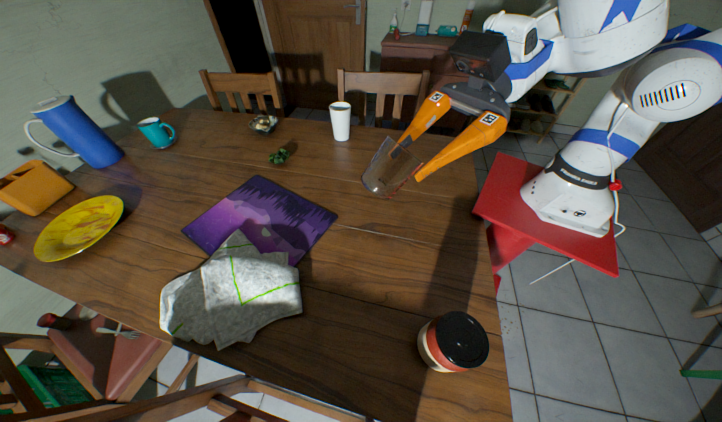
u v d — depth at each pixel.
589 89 1.869
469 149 0.305
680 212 1.516
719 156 1.326
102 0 0.830
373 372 0.363
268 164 0.738
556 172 0.491
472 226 0.557
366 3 1.827
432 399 0.338
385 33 1.967
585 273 1.227
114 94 0.958
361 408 0.333
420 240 0.532
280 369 0.367
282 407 0.876
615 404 0.843
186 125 0.937
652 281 1.181
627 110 0.358
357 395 0.343
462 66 0.288
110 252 0.521
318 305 0.436
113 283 0.468
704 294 1.117
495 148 2.054
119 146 0.844
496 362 0.368
